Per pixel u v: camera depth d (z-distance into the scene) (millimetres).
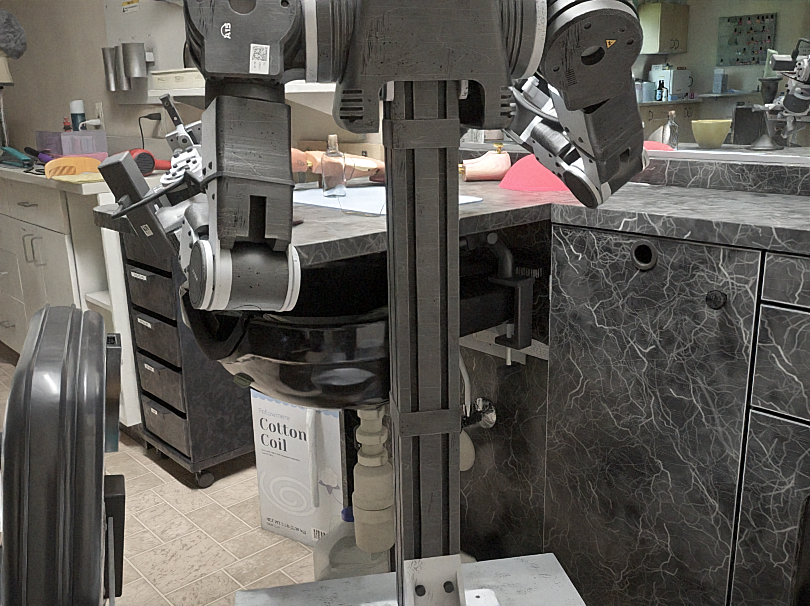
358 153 2049
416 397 768
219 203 616
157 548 1983
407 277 725
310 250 902
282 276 642
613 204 1159
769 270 966
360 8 634
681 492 1121
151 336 2254
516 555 1485
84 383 770
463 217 1069
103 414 770
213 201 630
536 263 1270
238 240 652
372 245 965
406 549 799
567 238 1185
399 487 801
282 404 1911
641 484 1170
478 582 1042
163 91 2249
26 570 735
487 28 651
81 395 762
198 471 2268
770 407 999
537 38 674
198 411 2191
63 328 902
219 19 624
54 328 898
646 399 1135
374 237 965
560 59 696
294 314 1466
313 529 1956
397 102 683
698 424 1080
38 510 734
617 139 812
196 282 633
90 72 3298
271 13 631
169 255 883
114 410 902
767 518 1031
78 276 2561
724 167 1290
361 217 1086
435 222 716
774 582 1041
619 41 689
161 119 2878
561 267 1204
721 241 1002
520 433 1415
